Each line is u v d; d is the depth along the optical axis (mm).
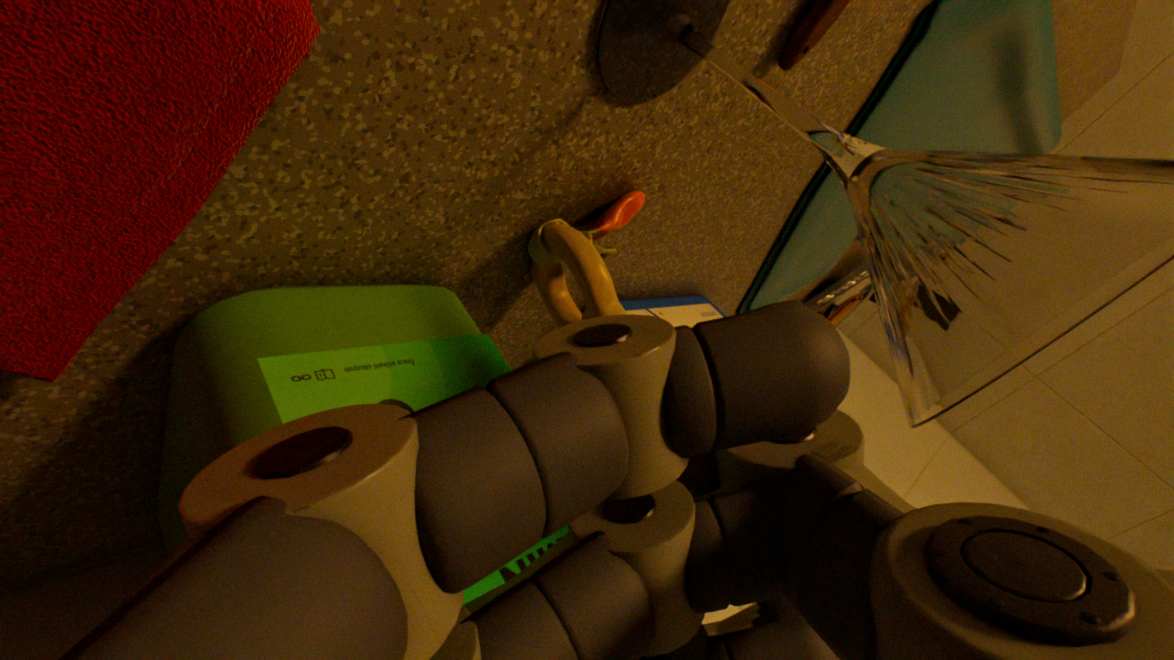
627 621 74
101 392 211
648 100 262
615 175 292
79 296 162
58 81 126
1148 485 977
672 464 76
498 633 68
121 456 243
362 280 245
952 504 70
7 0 112
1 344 160
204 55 136
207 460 182
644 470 73
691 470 105
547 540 189
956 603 56
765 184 406
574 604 72
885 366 1254
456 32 182
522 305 340
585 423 64
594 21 210
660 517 83
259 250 203
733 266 500
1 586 264
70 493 243
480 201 249
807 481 83
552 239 265
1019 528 62
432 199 232
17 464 214
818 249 578
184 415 201
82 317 166
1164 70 917
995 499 1038
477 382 227
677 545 79
